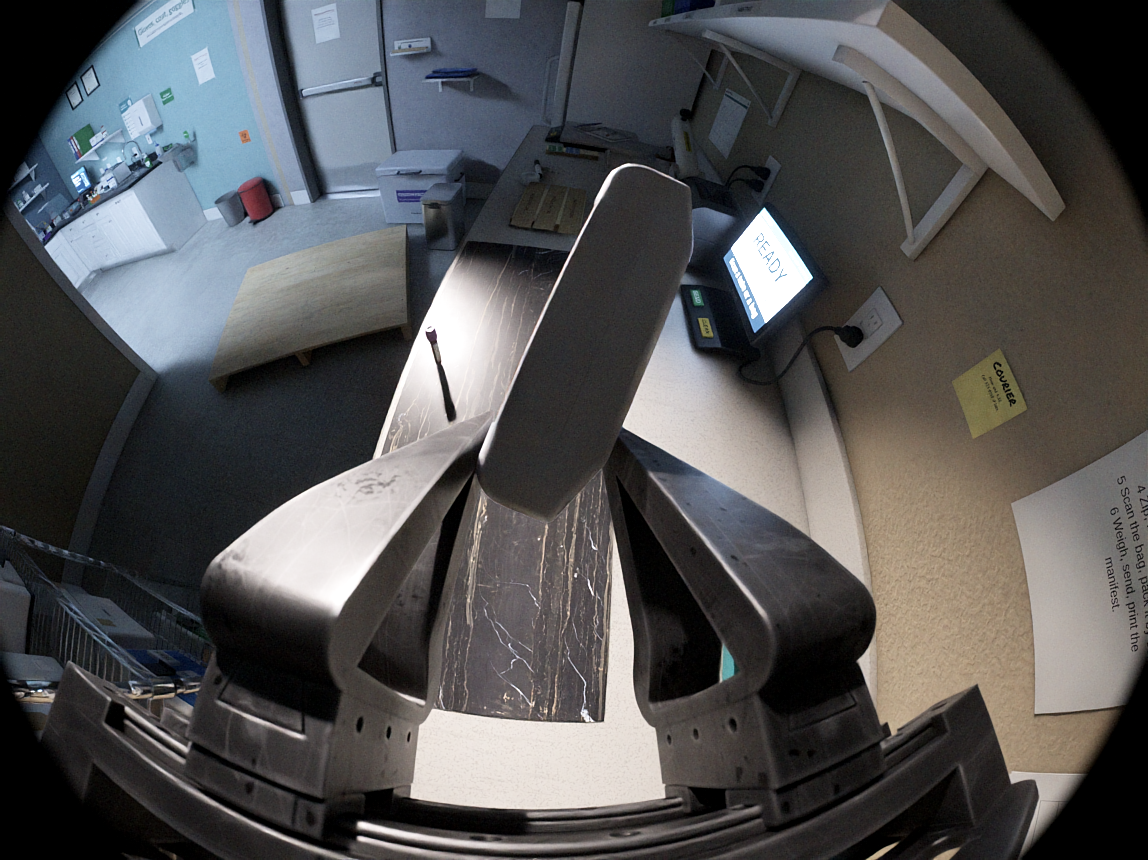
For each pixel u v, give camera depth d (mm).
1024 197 127
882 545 353
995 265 190
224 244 1912
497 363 544
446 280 623
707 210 605
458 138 1936
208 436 1227
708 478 67
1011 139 78
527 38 1312
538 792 284
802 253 443
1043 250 125
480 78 1544
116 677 223
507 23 1213
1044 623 110
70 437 672
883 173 330
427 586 64
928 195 261
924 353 311
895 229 334
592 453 76
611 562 429
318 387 1452
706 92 982
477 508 436
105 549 797
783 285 482
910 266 319
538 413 74
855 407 439
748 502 58
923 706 211
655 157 1146
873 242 382
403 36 1199
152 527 953
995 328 204
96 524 823
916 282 313
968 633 194
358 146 1977
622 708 346
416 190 1892
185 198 1689
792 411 573
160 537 950
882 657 299
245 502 1143
